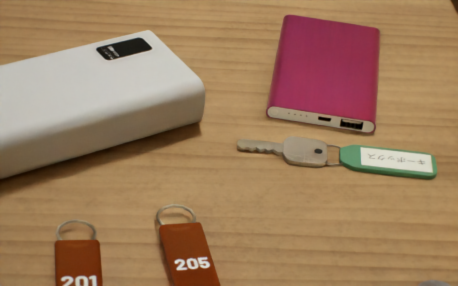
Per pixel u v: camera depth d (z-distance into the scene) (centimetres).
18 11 75.6
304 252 59.8
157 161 64.5
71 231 59.3
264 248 59.7
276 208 62.3
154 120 65.0
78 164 63.6
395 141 68.3
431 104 71.8
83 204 61.0
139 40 68.7
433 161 66.6
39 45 72.7
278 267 58.7
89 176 62.9
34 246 58.1
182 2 78.6
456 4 229.4
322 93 69.9
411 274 59.2
